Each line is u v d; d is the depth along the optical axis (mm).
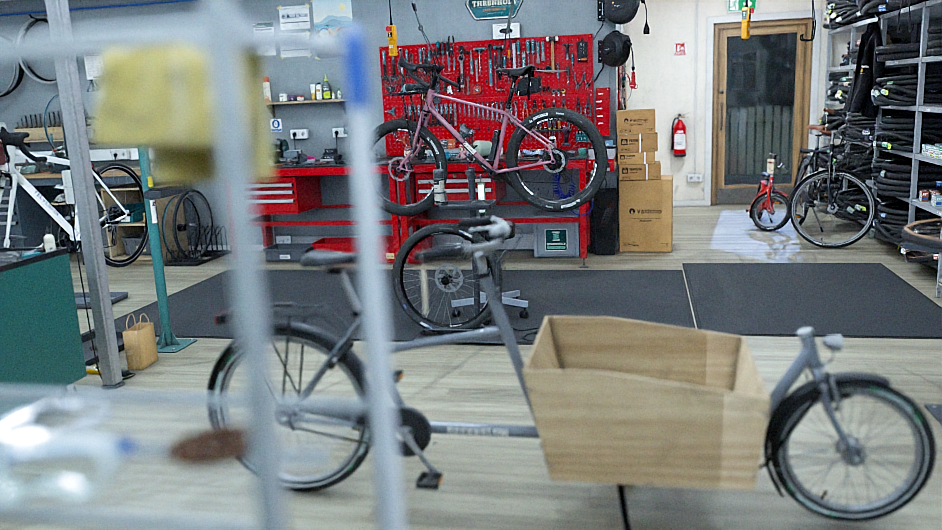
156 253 4788
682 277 6077
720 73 9352
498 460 3184
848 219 8261
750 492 2843
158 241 4788
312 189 7348
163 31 902
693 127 9471
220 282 6638
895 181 6271
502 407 3721
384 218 7652
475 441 3369
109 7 7739
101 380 4360
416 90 5691
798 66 9162
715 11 9151
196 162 1243
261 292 889
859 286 5557
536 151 6778
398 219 6867
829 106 9116
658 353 2909
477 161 5550
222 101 829
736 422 2301
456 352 4554
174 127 1188
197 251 8032
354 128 1010
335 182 7677
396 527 1122
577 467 2433
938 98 6050
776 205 9423
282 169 6939
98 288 4110
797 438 3255
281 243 7712
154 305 5958
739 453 2319
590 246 7297
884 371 3950
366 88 1002
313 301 5854
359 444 2901
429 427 2788
